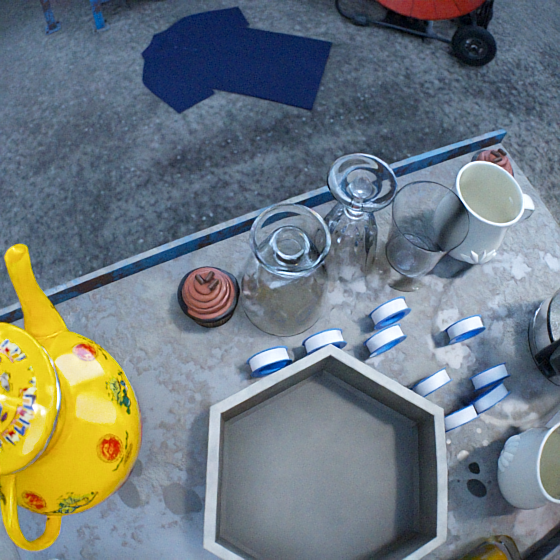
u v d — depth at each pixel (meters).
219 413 0.419
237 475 0.450
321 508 0.437
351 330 0.523
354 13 1.935
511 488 0.393
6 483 0.273
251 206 1.535
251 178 1.582
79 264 1.434
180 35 1.900
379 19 2.000
